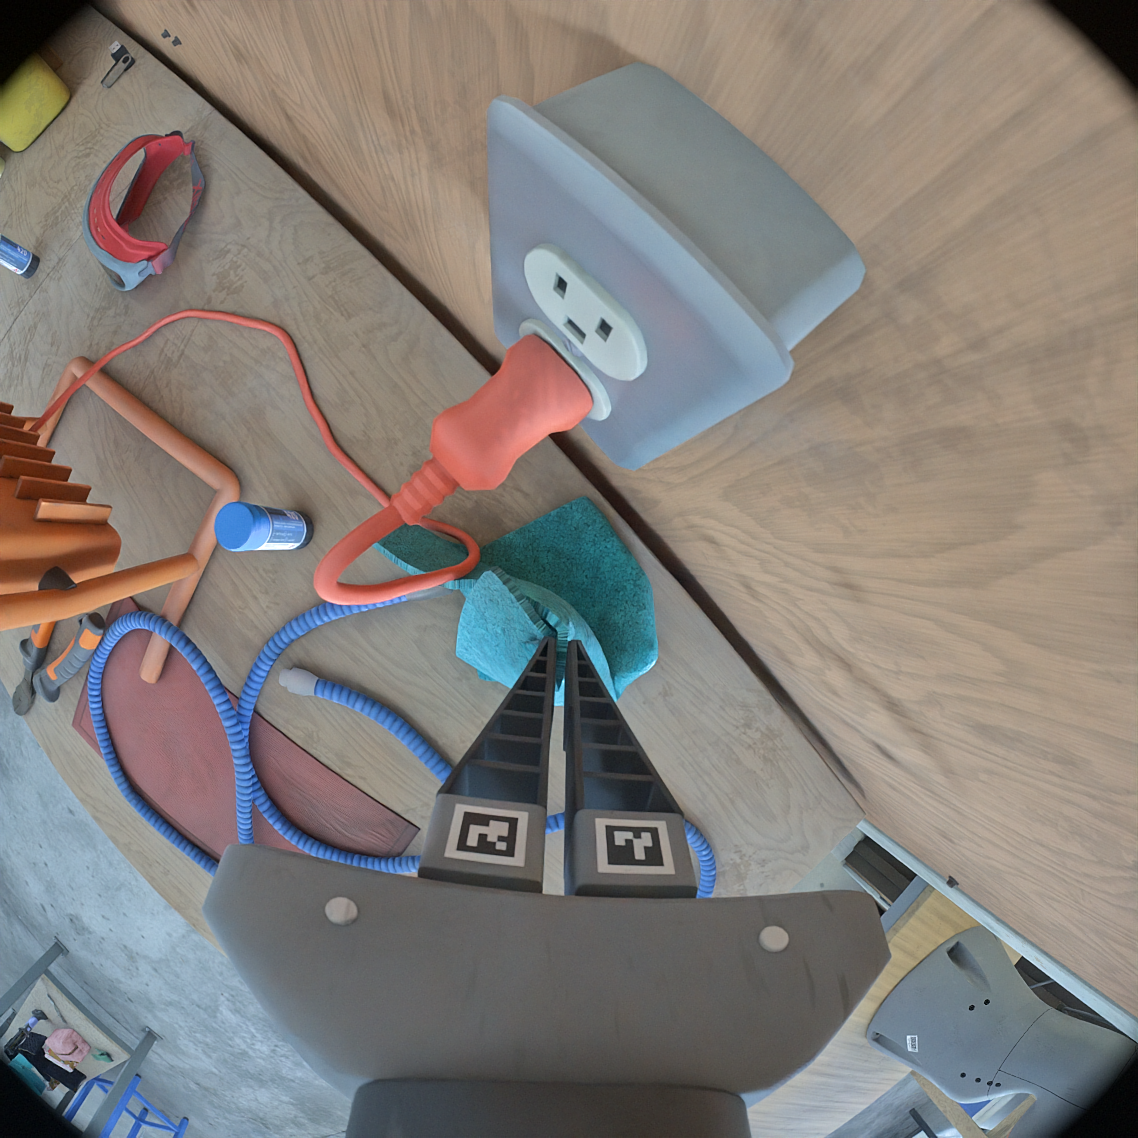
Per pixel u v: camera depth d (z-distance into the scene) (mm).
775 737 382
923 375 85
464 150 147
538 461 353
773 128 66
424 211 225
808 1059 55
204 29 169
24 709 300
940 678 162
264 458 332
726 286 70
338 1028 54
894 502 123
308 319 330
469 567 272
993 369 68
